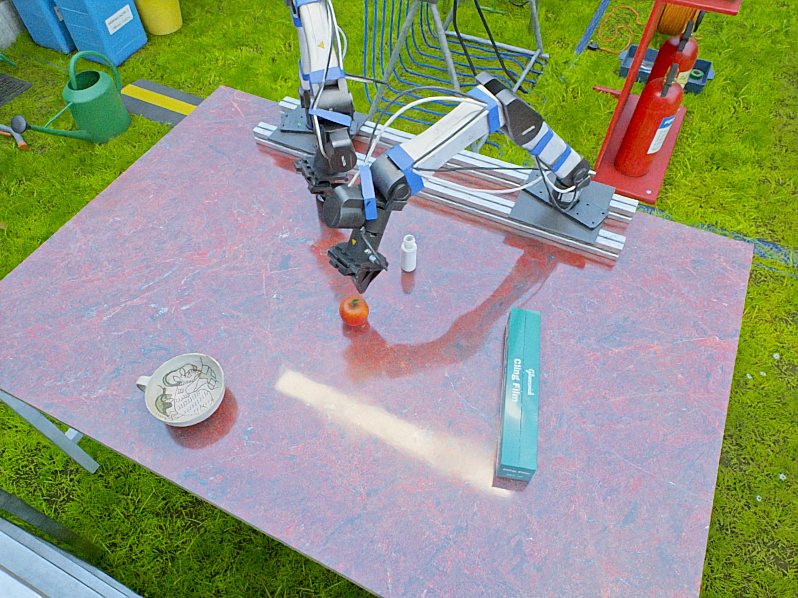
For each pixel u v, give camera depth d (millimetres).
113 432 1061
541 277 1259
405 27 2241
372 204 975
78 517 1678
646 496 977
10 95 2935
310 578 1562
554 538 940
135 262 1304
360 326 1191
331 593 1562
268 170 1481
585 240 1259
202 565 1609
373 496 984
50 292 1257
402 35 2272
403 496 983
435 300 1227
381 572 913
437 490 988
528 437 981
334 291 1246
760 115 2697
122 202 1419
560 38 3165
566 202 1291
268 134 1503
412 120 2764
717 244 1307
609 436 1041
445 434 1048
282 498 984
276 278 1270
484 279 1259
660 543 933
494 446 1033
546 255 1296
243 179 1462
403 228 1353
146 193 1437
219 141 1553
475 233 1340
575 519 957
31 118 2821
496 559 922
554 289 1239
